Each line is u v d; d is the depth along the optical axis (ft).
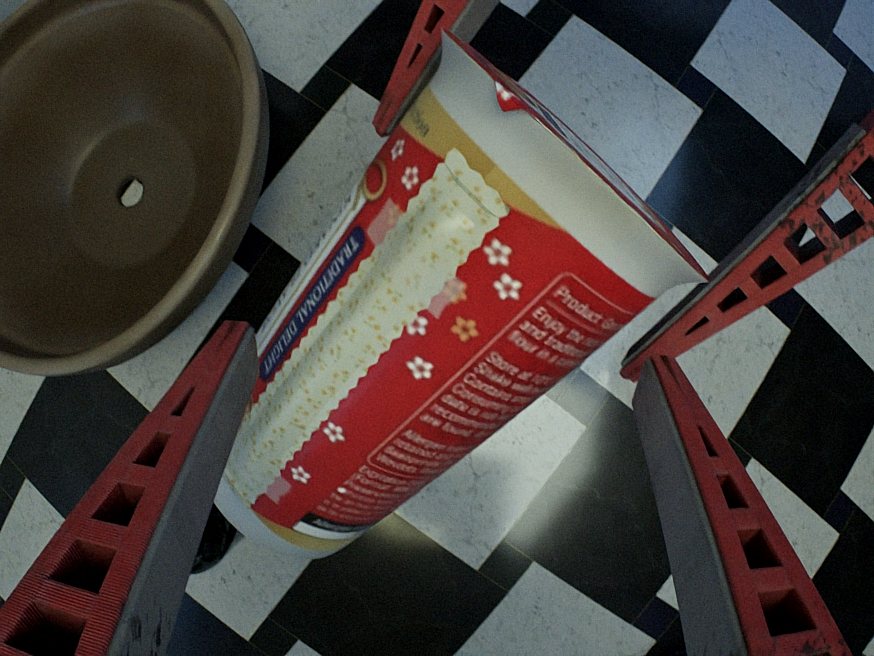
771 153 1.514
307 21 1.538
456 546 1.450
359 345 0.352
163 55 1.349
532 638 1.432
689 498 0.231
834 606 1.427
